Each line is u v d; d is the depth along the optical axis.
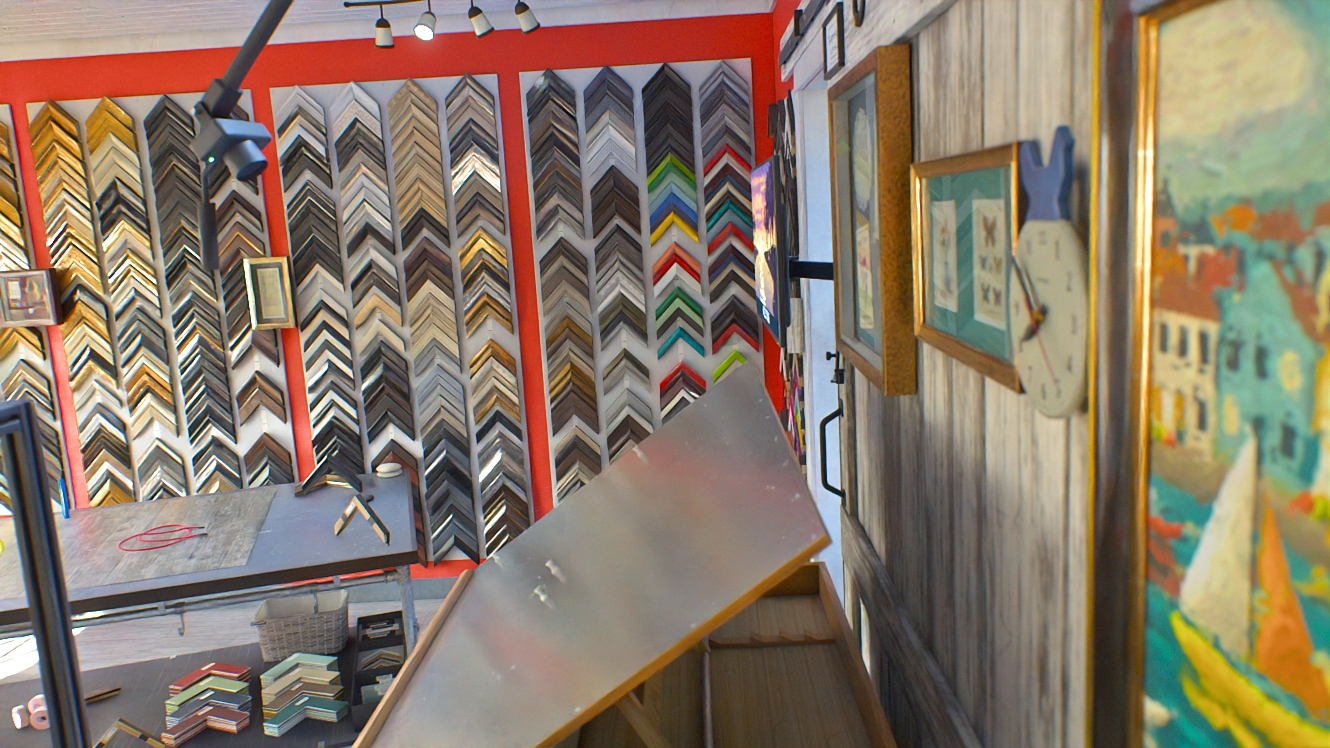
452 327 4.479
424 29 3.572
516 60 4.306
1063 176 0.844
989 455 1.244
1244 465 0.621
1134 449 0.758
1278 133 0.565
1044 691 1.073
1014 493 1.152
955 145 1.316
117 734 3.084
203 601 2.783
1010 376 1.073
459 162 4.354
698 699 1.809
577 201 4.370
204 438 4.610
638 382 4.501
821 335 3.467
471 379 4.512
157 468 4.620
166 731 3.008
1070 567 0.985
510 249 4.433
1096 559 0.826
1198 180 0.657
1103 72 0.760
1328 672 0.547
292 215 4.408
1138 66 0.711
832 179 2.075
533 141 4.331
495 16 4.259
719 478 1.473
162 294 4.500
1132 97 0.718
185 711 3.122
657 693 1.514
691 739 1.673
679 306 4.431
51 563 1.131
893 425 1.853
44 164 4.392
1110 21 0.746
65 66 4.349
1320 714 0.557
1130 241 0.734
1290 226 0.559
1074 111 0.914
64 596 1.151
